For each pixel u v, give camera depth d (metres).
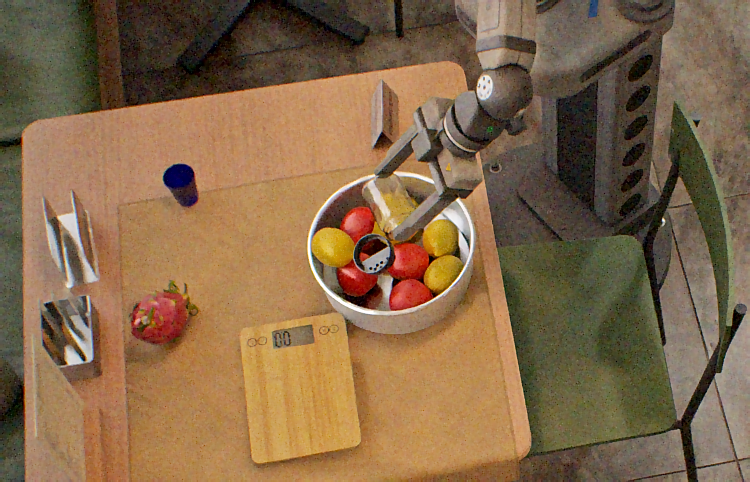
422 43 3.222
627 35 2.164
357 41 3.187
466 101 1.788
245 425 1.977
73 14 2.685
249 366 1.995
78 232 2.032
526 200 2.846
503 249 2.453
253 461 1.953
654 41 2.384
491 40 1.748
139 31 3.244
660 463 2.759
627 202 2.783
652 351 2.362
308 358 2.000
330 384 1.981
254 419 1.958
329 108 2.219
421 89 2.234
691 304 2.917
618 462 2.761
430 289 2.022
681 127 2.166
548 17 2.167
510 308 2.401
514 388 2.001
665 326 2.893
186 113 2.217
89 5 2.716
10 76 2.614
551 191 2.855
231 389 2.002
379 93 2.180
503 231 2.832
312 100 2.226
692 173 2.192
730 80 3.169
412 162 2.172
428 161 1.852
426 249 2.056
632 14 2.158
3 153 2.545
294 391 1.977
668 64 3.190
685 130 2.154
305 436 1.946
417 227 1.920
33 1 2.693
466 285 2.052
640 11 2.160
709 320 2.899
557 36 2.151
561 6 2.176
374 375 2.011
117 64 3.077
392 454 1.956
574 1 2.181
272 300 2.066
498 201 2.864
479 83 1.763
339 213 2.089
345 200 2.079
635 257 2.443
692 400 2.241
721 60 3.194
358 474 1.941
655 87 2.508
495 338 2.035
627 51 2.193
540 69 2.131
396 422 1.978
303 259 2.096
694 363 2.855
